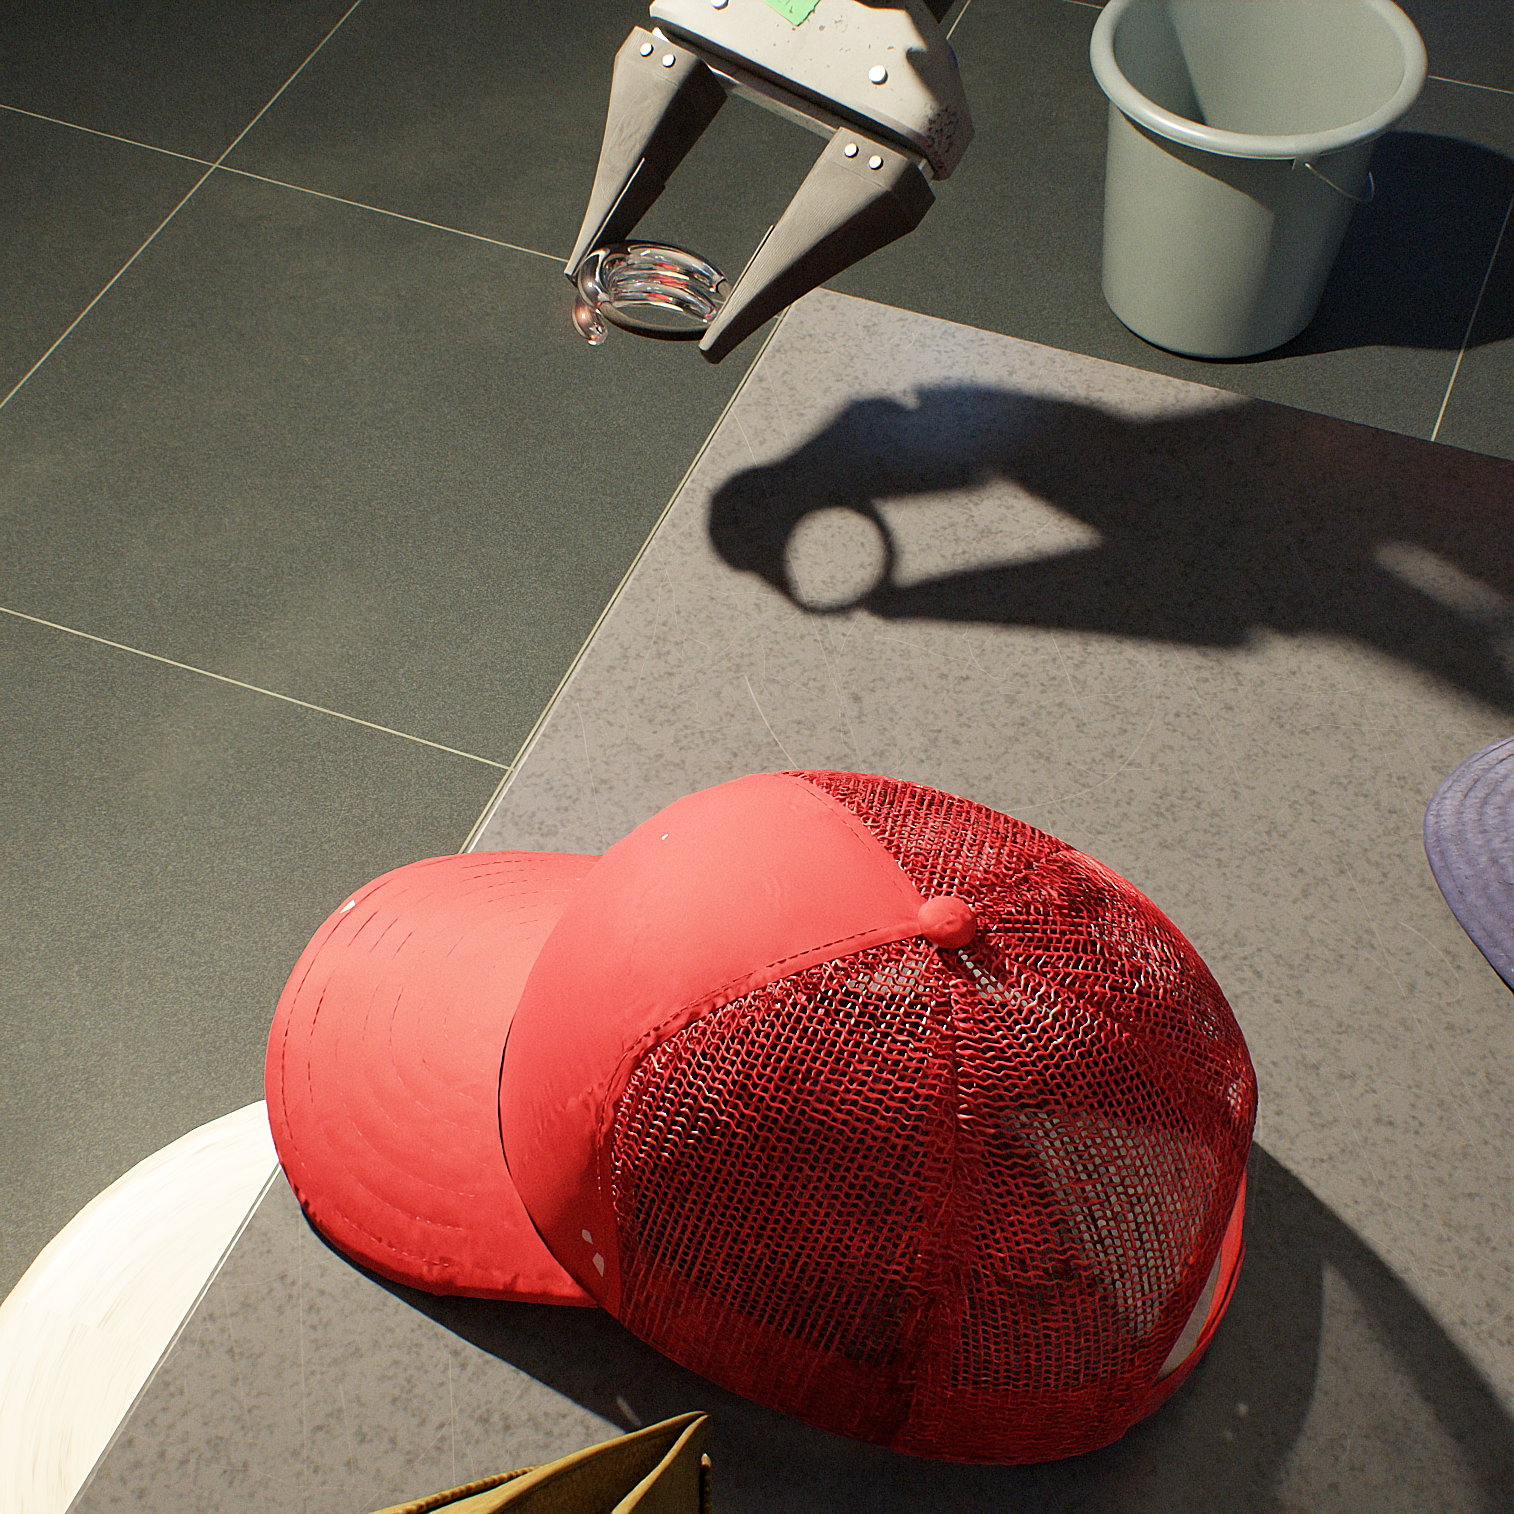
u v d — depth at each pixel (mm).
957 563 837
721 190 2478
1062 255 2417
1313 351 2326
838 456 871
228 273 2380
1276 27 2290
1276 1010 719
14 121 2529
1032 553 841
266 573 2119
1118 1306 583
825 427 881
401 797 1958
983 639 814
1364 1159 687
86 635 2068
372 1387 638
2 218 2427
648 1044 583
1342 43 2262
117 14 2655
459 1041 665
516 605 2098
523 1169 630
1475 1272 665
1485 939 725
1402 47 2182
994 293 2378
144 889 1895
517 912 697
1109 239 2295
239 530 2152
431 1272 648
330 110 2554
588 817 762
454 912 701
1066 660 808
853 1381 597
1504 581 834
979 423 884
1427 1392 642
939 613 822
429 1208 649
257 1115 1007
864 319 921
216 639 2067
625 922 601
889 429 881
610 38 2646
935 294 2376
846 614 821
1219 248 2196
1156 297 2271
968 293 2378
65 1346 941
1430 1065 707
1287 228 2180
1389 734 789
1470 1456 632
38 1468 911
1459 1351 650
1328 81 2291
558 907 696
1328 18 2260
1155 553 841
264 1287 656
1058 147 2530
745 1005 575
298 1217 670
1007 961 584
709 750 781
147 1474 623
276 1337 647
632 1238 599
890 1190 567
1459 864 745
